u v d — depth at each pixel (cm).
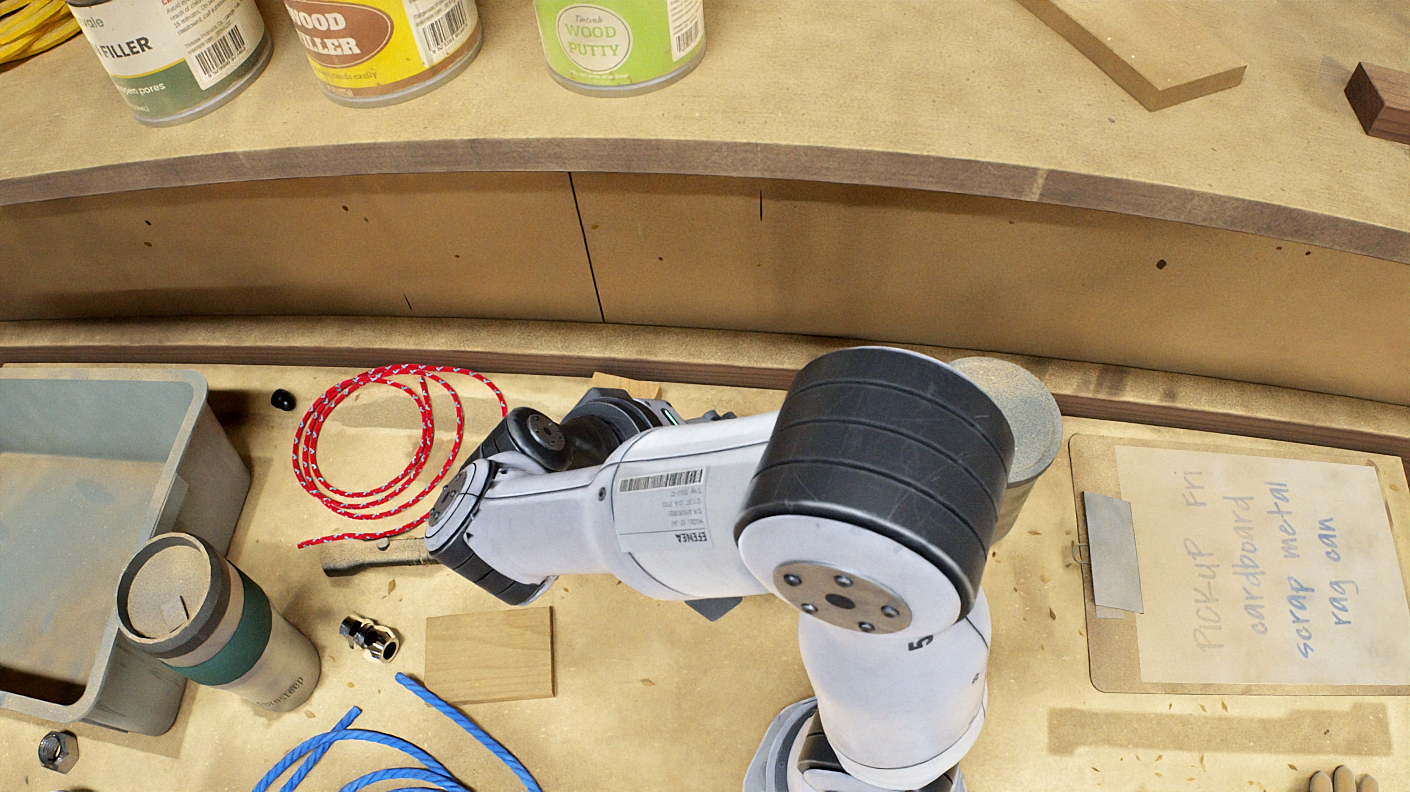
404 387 79.1
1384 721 63.3
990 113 30.7
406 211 67.5
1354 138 30.6
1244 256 61.2
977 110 30.8
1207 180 29.2
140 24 28.2
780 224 65.7
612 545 27.8
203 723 66.4
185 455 64.3
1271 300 64.8
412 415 78.3
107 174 32.7
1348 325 65.5
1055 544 71.2
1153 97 30.3
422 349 78.3
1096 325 71.2
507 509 33.8
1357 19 34.9
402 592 71.0
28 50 36.8
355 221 68.8
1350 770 60.4
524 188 64.5
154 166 32.4
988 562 70.7
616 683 67.3
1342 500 71.7
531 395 79.0
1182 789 62.1
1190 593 68.5
